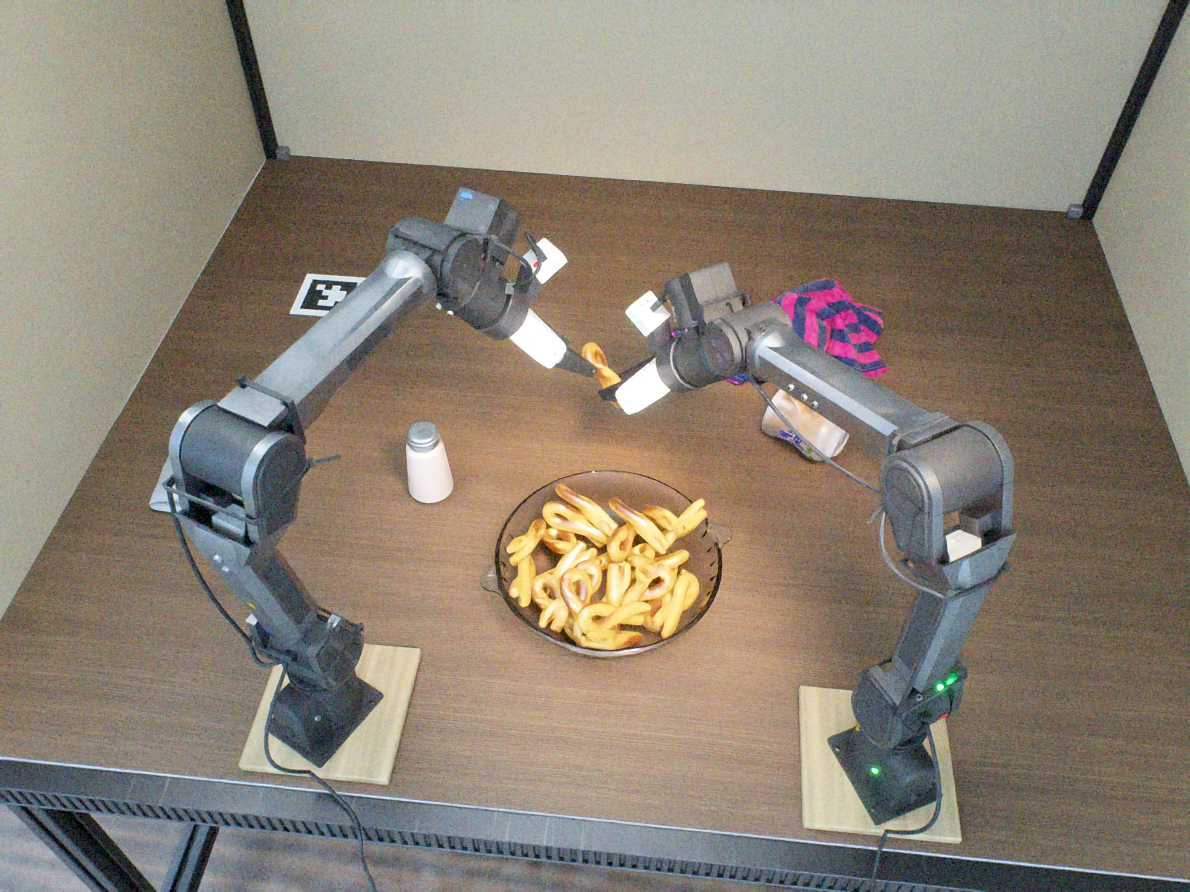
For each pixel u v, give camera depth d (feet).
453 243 3.064
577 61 5.429
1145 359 4.979
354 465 4.440
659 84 5.481
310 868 6.207
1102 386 4.868
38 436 4.024
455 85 5.599
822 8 5.100
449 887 6.150
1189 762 3.607
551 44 5.374
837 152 5.676
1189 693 3.789
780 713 3.700
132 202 4.568
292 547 4.143
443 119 5.760
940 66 5.260
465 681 3.758
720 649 3.870
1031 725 3.689
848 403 2.840
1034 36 5.101
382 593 4.005
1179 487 4.457
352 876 6.180
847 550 4.192
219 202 5.434
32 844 6.266
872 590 4.064
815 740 3.590
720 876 3.450
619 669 3.805
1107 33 5.056
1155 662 3.873
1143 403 4.798
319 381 2.713
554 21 5.281
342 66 5.581
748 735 3.640
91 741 3.572
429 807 3.452
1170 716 3.725
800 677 3.799
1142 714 3.728
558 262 3.507
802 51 5.272
